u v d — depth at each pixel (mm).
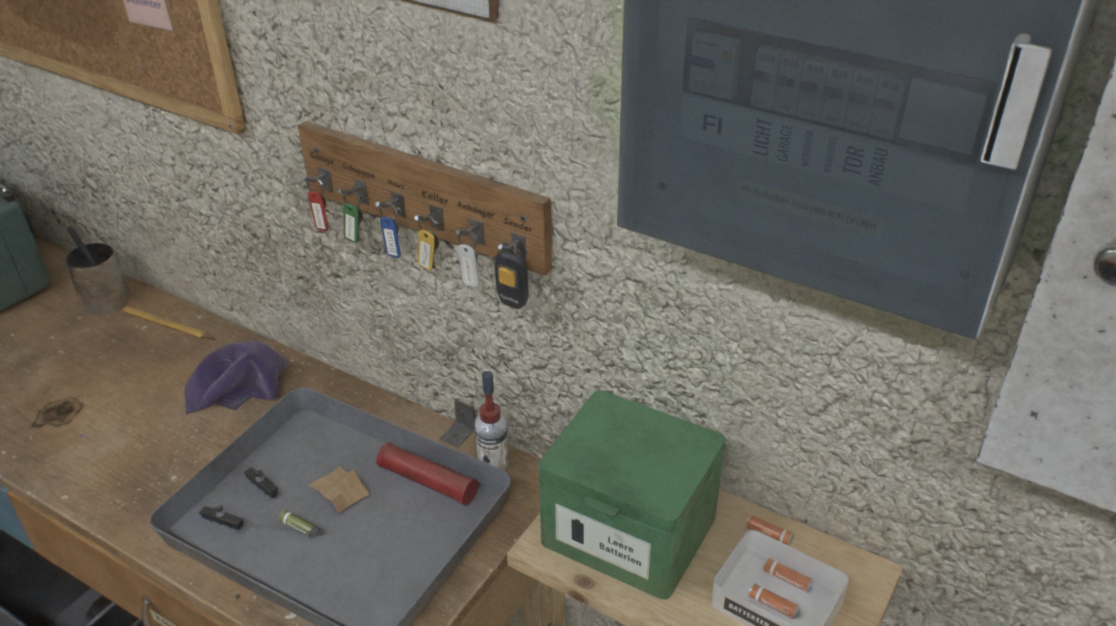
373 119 1124
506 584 1228
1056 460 727
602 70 922
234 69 1204
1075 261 641
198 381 1369
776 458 1071
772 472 1085
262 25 1135
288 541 1183
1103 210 615
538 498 1232
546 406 1231
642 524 969
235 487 1250
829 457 1031
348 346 1392
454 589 1129
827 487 1055
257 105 1213
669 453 1013
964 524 985
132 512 1223
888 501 1020
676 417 1054
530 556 1064
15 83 1484
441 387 1329
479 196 1069
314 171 1194
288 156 1235
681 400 1100
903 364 921
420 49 1029
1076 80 715
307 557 1164
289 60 1148
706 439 1028
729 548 1069
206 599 1123
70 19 1299
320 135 1154
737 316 996
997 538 970
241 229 1376
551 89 966
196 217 1416
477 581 1137
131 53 1269
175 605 1173
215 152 1316
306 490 1244
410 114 1087
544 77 963
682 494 971
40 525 1286
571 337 1141
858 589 1027
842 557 1058
